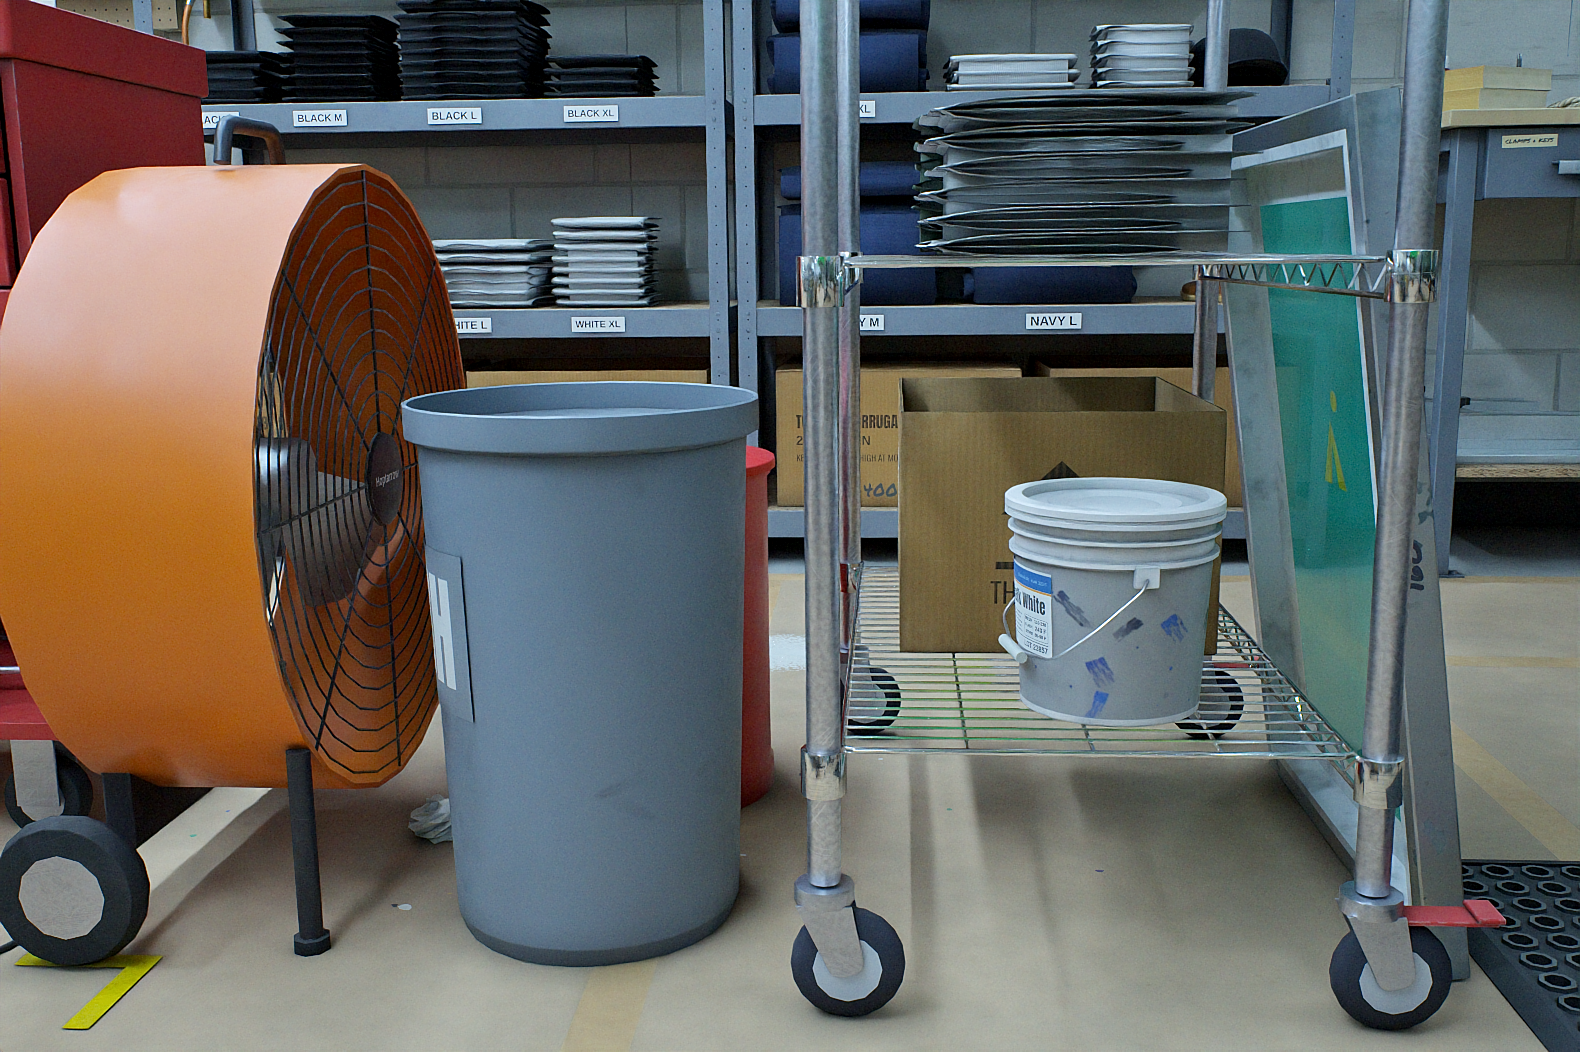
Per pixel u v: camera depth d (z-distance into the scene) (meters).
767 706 1.830
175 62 1.838
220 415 1.278
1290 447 1.727
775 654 2.441
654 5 3.416
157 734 1.390
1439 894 1.329
